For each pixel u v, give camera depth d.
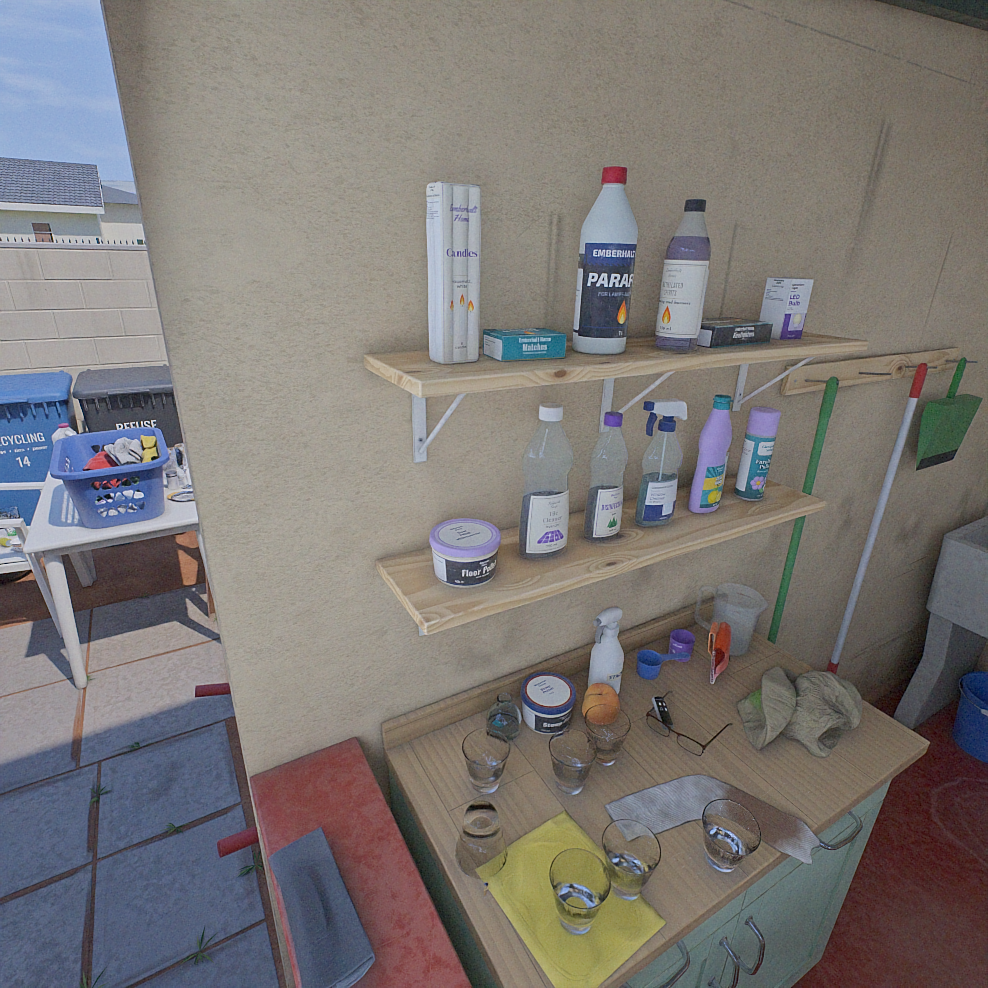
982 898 1.825
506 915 0.890
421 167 0.842
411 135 0.820
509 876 0.944
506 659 1.293
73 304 4.059
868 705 1.332
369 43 0.756
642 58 0.959
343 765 1.079
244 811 2.039
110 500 2.489
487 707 1.284
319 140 0.765
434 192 0.741
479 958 0.912
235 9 0.676
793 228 1.283
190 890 1.783
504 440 1.084
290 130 0.745
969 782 2.231
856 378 1.586
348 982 0.736
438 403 0.988
